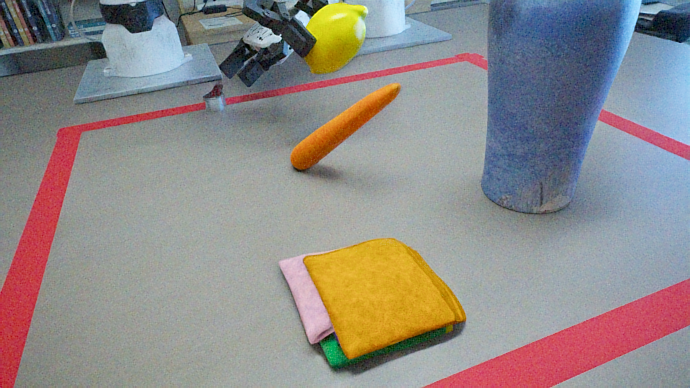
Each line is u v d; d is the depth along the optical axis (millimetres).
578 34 366
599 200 495
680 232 443
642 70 821
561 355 336
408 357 342
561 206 482
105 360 357
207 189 566
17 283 440
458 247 445
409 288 357
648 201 488
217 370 343
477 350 344
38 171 635
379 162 597
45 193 582
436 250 443
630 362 327
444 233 464
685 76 783
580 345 342
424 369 333
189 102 827
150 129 735
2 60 1877
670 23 2072
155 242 482
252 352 355
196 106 807
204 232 491
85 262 461
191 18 1969
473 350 344
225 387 331
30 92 933
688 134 608
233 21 1861
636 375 318
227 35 1819
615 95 733
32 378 348
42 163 656
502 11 396
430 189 535
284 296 404
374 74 893
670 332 346
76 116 803
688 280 390
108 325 388
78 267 455
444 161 588
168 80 907
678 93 724
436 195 523
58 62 2104
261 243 469
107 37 914
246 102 809
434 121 693
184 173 604
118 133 729
